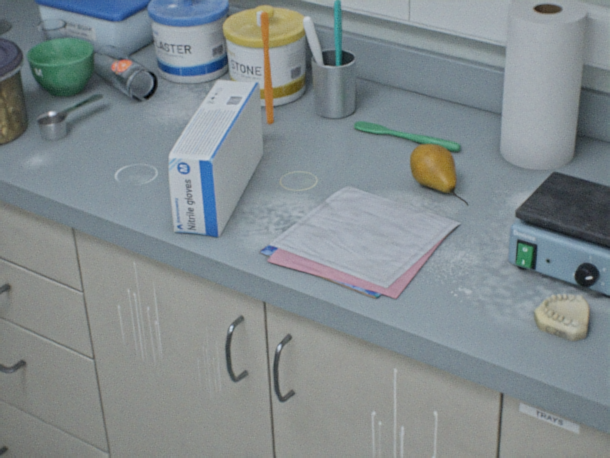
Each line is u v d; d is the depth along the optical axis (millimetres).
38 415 2069
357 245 1594
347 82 1889
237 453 1781
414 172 1704
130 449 1948
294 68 1942
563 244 1475
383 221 1643
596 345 1406
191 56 2014
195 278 1647
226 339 1614
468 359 1403
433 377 1469
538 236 1491
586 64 1775
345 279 1530
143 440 1913
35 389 2034
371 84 2023
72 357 1921
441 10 1873
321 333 1550
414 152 1713
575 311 1440
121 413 1914
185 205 1613
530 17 1660
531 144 1742
